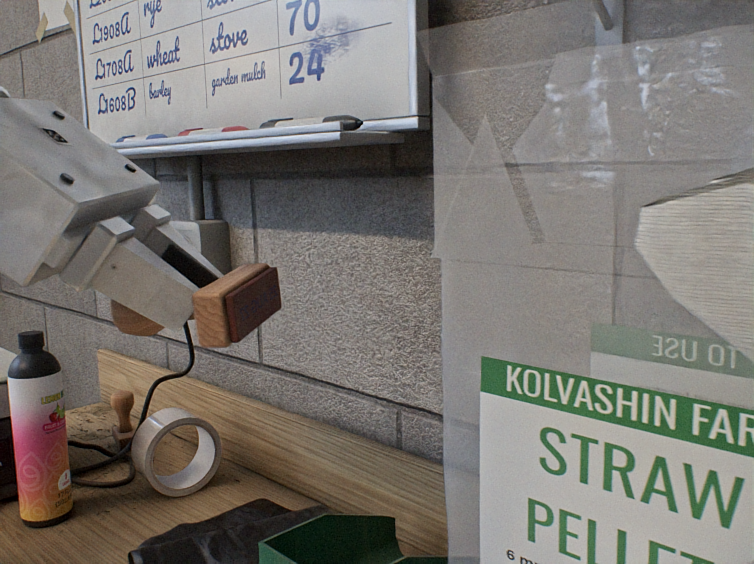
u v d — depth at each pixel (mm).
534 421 413
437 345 747
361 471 781
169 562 680
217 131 825
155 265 337
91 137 397
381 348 807
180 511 831
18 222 309
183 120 950
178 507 841
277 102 808
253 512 811
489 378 433
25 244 311
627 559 380
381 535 703
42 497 794
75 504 856
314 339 889
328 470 821
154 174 1118
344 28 720
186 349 1112
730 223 158
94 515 827
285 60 790
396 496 747
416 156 737
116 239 324
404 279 769
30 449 785
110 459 966
